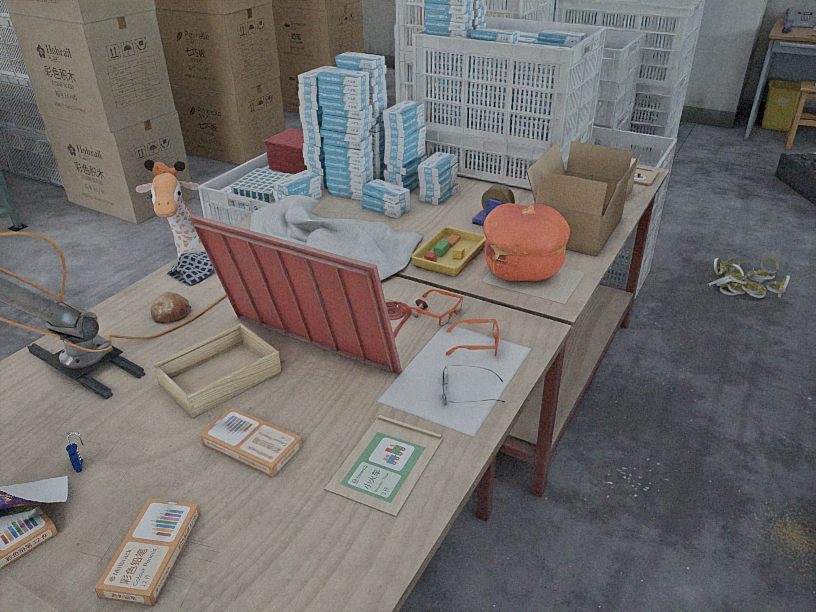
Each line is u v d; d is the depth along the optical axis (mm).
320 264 1480
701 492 2289
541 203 2133
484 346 1681
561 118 2360
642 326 3104
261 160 3019
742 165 4702
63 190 4497
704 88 5297
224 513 1307
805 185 4231
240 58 4509
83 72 3609
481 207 2443
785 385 2745
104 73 3602
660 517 2205
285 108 5866
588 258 2121
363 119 2344
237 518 1297
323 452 1439
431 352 1726
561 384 2474
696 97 5357
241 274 1685
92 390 1612
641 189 2557
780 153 4882
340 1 5348
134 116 3829
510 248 1883
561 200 2098
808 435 2507
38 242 3879
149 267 3621
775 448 2454
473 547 2118
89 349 1646
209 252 1679
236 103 4572
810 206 4139
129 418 1536
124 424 1519
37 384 1641
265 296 1705
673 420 2584
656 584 2002
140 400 1587
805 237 3805
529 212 1937
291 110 5846
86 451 1451
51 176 4545
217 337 1695
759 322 3118
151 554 1199
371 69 2345
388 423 1506
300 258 1502
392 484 1358
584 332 2743
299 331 1749
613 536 2146
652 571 2038
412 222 2349
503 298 1935
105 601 1154
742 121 5481
